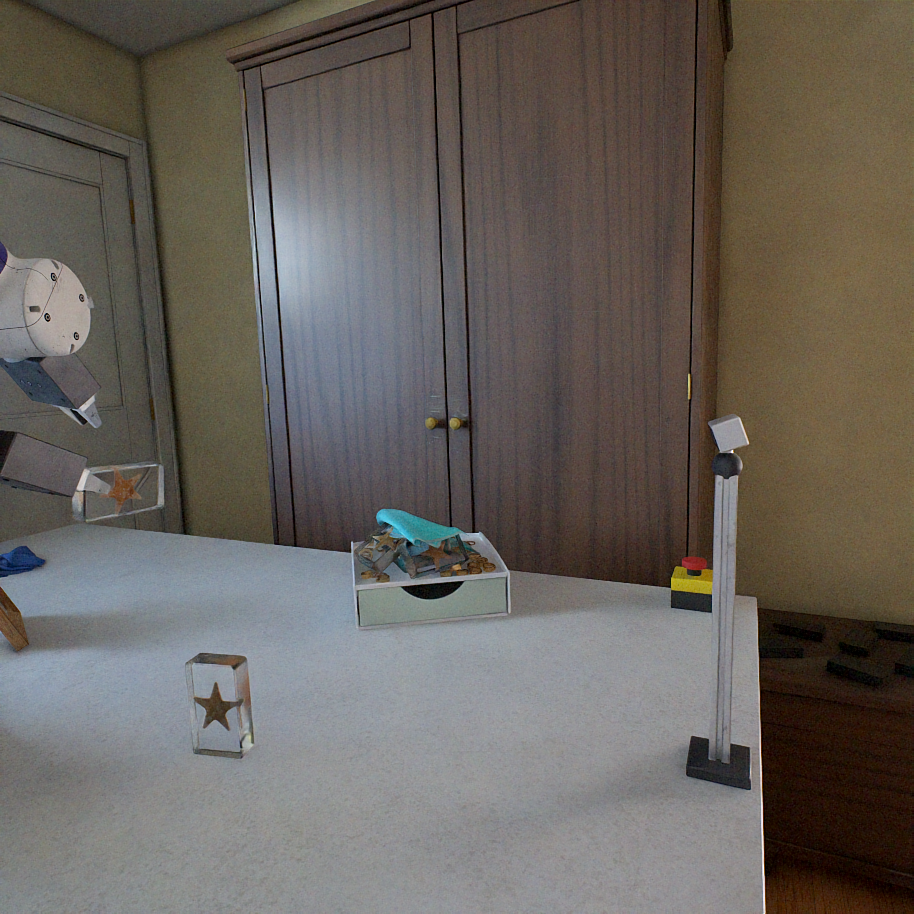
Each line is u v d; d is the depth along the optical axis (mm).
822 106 1587
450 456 1486
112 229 2436
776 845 1422
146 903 513
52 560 1508
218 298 2520
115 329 2461
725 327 1752
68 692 866
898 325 1584
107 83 2399
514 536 1451
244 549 1544
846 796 1353
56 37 2222
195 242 2530
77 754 721
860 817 1347
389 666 908
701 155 1173
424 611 1052
